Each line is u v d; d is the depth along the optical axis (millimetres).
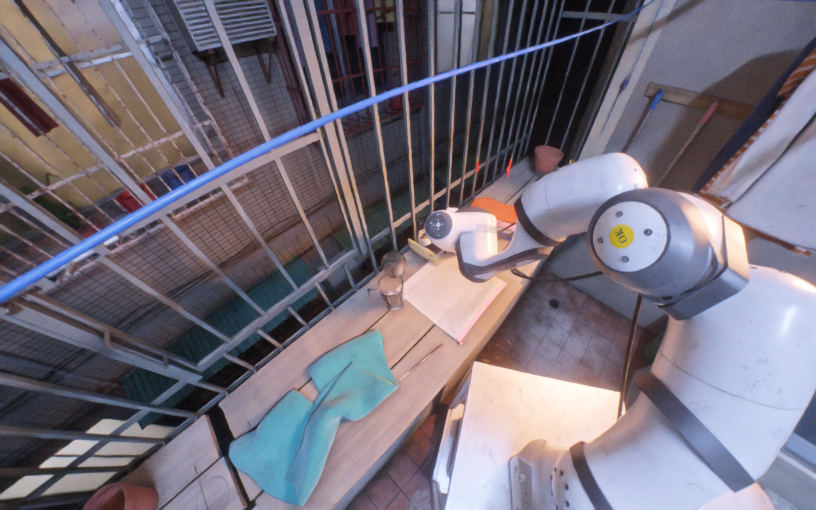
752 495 174
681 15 724
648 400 211
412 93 3141
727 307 157
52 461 1864
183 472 498
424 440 1285
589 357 1528
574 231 335
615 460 210
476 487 461
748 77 686
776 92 527
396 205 3857
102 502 396
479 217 554
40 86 193
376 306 836
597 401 555
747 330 144
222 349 577
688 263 160
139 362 420
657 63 860
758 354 137
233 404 619
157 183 1614
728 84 736
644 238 178
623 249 193
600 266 225
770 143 495
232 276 2503
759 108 573
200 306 2419
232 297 2692
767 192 547
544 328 1708
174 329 2290
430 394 636
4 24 827
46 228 1279
